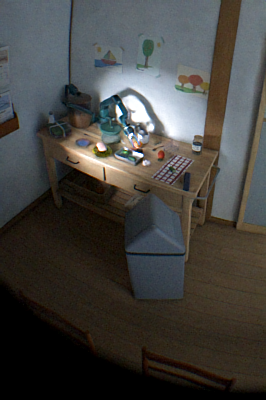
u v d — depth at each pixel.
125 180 1.944
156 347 1.143
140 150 2.163
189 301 1.625
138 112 2.528
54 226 1.943
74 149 1.971
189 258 2.080
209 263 2.065
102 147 1.996
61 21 2.364
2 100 1.714
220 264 2.074
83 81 2.580
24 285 1.202
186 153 2.325
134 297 1.516
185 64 2.381
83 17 2.470
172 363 0.666
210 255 2.162
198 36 2.326
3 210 1.633
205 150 2.428
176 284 1.564
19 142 1.925
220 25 2.273
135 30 2.403
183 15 2.317
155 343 1.175
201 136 2.362
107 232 2.123
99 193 2.304
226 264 2.084
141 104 2.509
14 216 1.759
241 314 1.572
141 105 2.510
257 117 2.361
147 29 2.384
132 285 1.477
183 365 0.658
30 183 2.038
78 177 2.305
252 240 2.429
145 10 2.361
